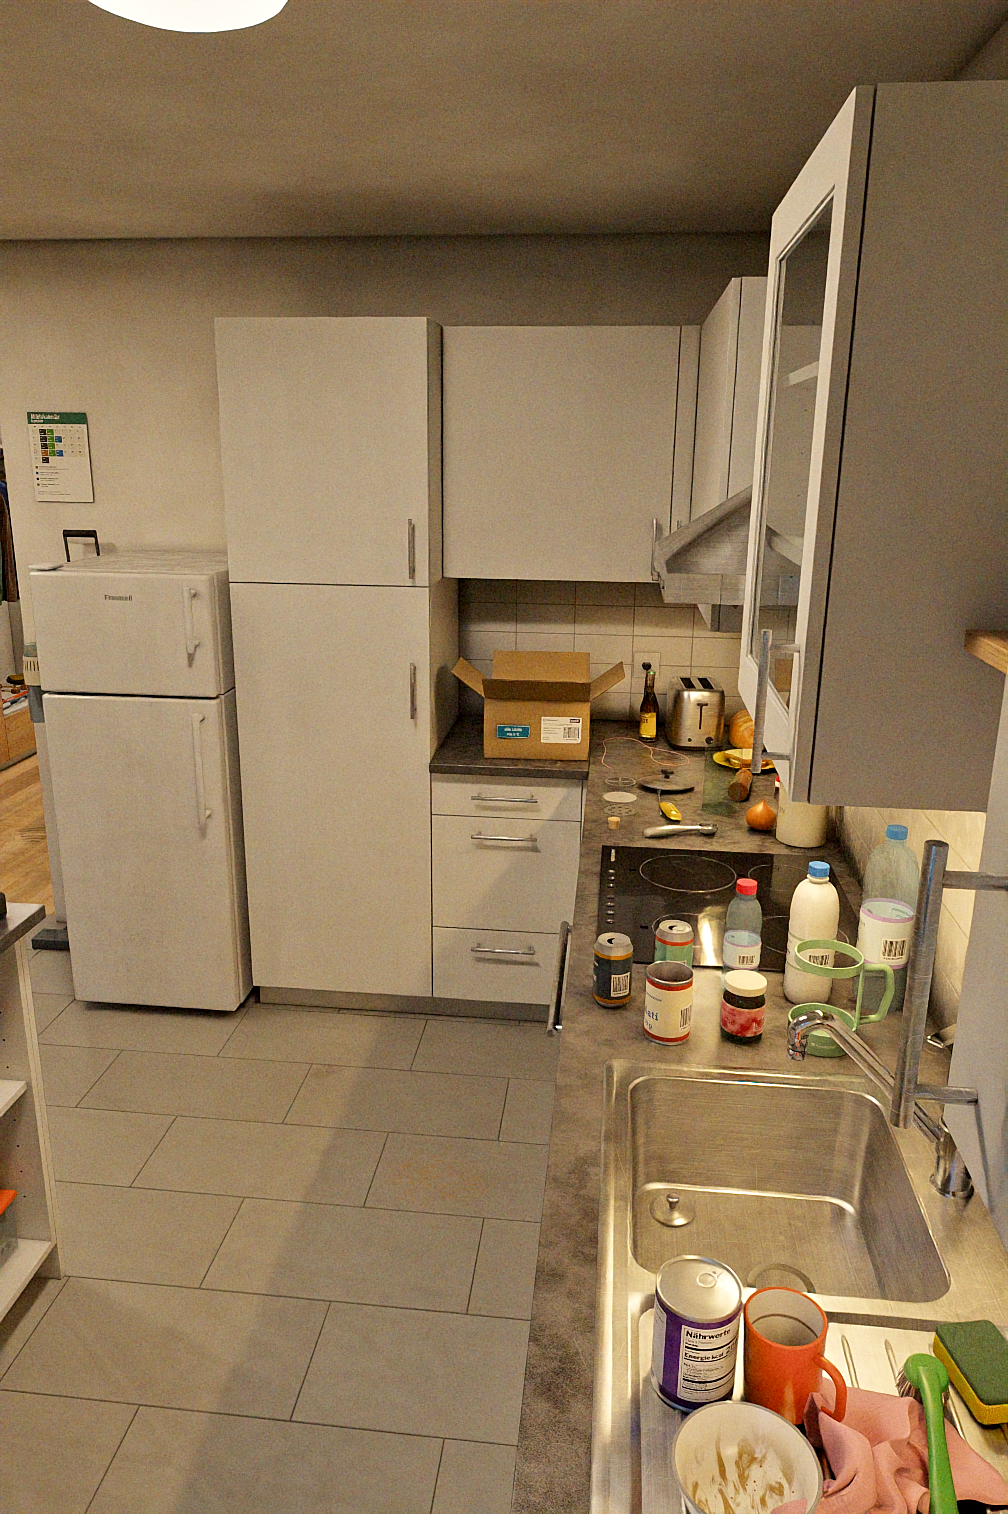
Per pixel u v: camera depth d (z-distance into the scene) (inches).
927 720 46.42
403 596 121.79
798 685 47.49
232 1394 83.11
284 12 64.48
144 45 70.07
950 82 39.91
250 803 130.88
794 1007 68.44
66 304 139.49
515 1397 83.14
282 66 73.67
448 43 69.15
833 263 43.30
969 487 43.67
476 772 124.90
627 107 81.70
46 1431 79.81
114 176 104.51
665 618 141.54
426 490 118.27
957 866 66.08
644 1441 40.15
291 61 72.70
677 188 106.86
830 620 45.73
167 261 136.64
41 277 138.92
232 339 116.19
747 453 88.94
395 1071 126.34
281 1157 110.82
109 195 112.54
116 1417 81.02
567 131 88.06
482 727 141.73
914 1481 38.52
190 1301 92.11
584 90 77.93
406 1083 123.97
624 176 102.38
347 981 136.10
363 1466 77.38
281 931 135.20
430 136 89.90
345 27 66.69
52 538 148.31
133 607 122.84
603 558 127.06
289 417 117.77
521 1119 117.52
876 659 45.96
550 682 120.85
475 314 134.26
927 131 40.43
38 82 77.49
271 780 129.75
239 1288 93.54
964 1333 43.55
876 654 45.90
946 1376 41.44
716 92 78.06
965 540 44.24
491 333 121.61
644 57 71.24
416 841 129.81
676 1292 41.41
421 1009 138.91
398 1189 106.24
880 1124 60.29
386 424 116.82
